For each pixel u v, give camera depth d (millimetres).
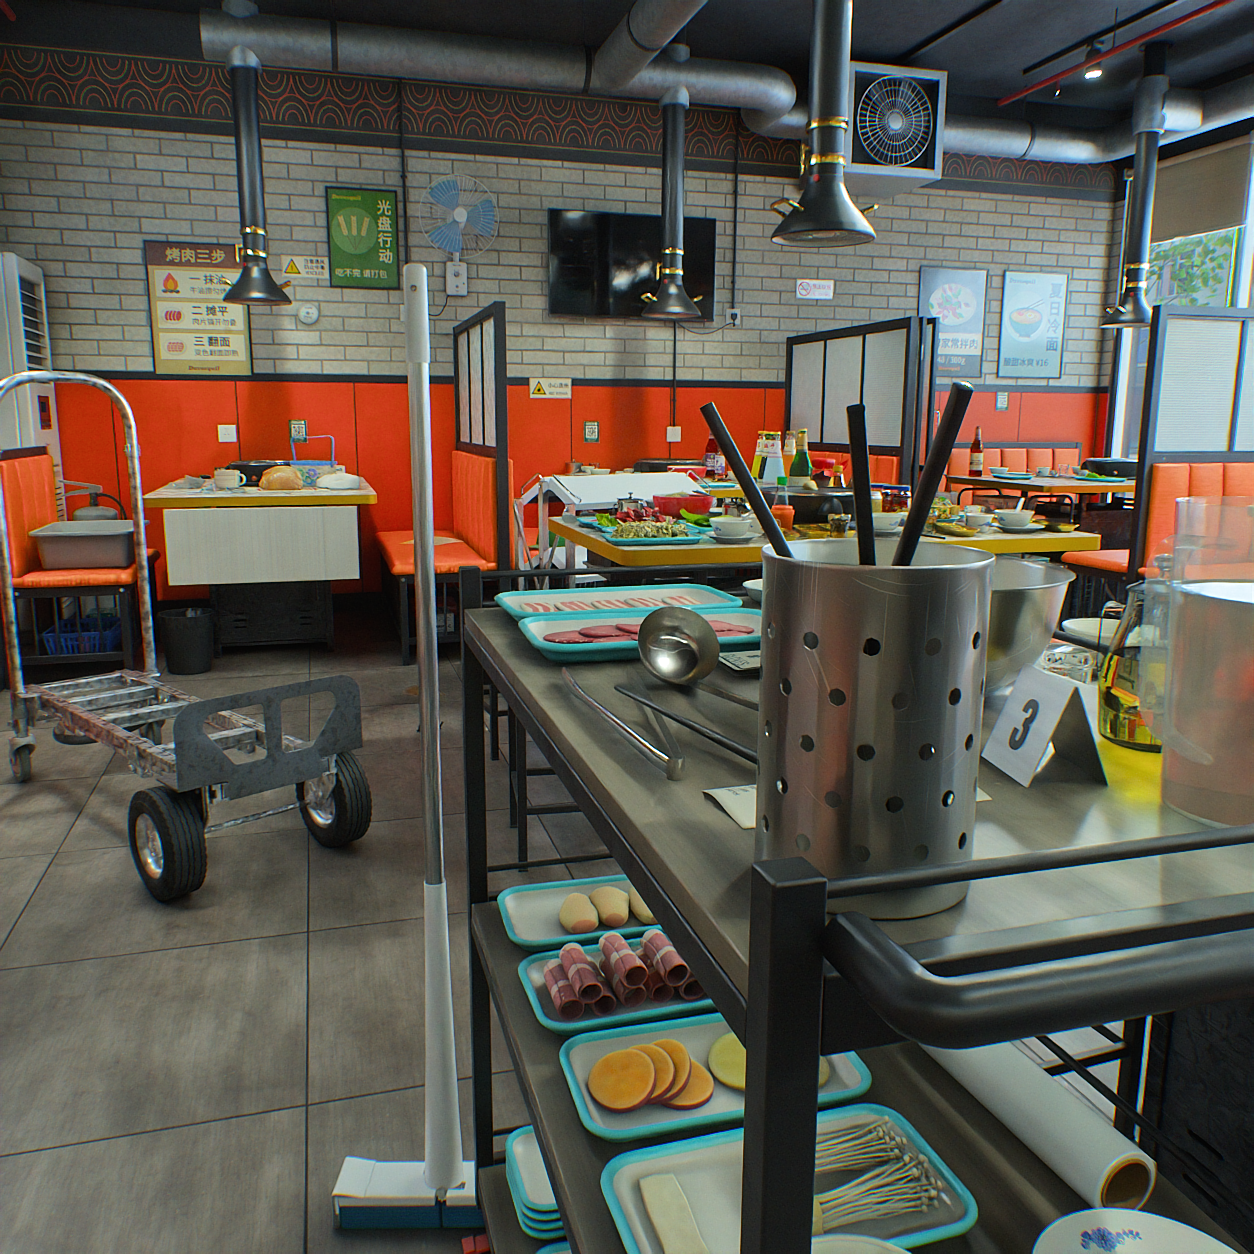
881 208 6392
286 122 5398
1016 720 646
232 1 4567
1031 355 6863
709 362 6266
